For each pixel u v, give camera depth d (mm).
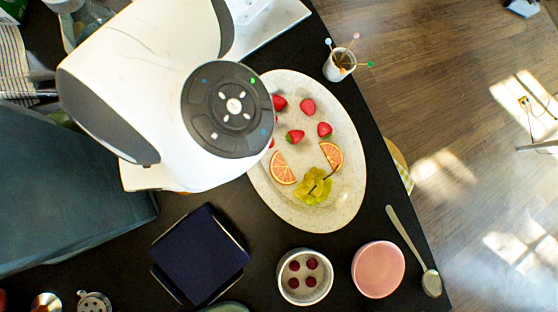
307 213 493
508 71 2028
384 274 508
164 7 180
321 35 582
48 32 453
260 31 535
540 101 2075
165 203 459
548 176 1947
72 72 145
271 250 486
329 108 533
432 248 1579
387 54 1732
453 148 1735
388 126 1638
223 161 157
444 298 548
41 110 431
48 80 441
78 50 154
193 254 399
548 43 2263
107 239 405
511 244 1740
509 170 1842
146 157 180
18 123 172
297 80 526
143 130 165
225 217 478
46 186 178
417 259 547
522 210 1815
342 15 1706
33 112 229
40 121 199
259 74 535
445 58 1860
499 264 1687
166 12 180
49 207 172
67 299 393
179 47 187
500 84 1972
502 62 2028
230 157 158
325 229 489
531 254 1773
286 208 482
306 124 532
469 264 1627
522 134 1943
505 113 1929
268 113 176
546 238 1836
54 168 196
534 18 2277
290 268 465
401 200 560
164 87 147
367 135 565
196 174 182
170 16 181
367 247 468
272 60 546
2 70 423
